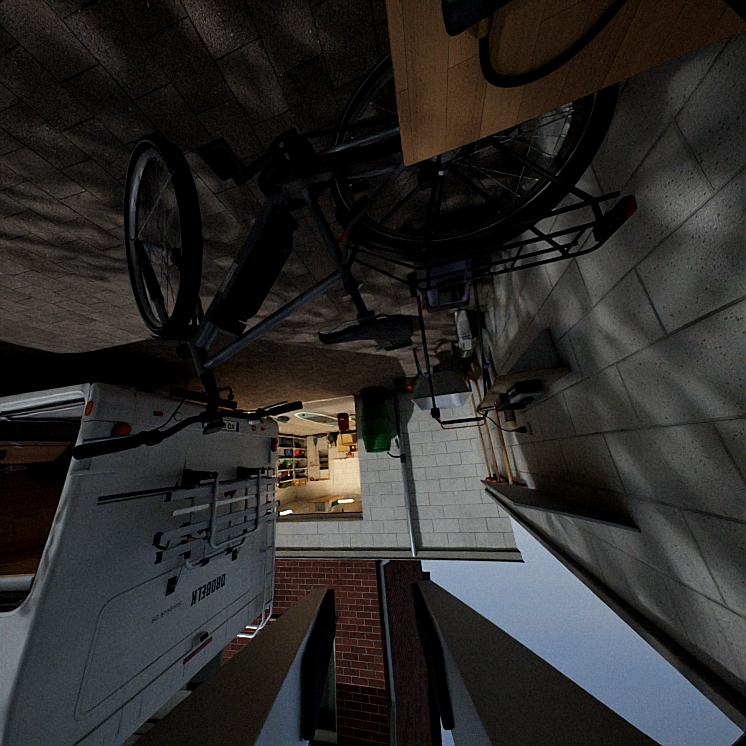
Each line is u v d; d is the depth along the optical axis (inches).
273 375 148.56
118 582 78.80
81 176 46.62
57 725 66.66
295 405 43.20
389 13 10.54
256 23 32.60
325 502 261.12
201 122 40.30
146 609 84.48
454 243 28.76
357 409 206.81
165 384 149.06
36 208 51.61
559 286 43.33
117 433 80.47
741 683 26.91
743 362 21.06
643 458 31.94
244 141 42.60
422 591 3.15
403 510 179.28
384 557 173.88
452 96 12.79
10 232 56.15
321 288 32.88
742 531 23.61
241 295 34.63
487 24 10.18
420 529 173.61
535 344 48.81
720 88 20.48
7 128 40.92
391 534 177.39
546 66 12.15
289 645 2.26
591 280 35.46
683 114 22.93
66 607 69.21
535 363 47.97
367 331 29.24
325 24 32.92
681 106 23.03
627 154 28.10
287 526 197.37
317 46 34.32
